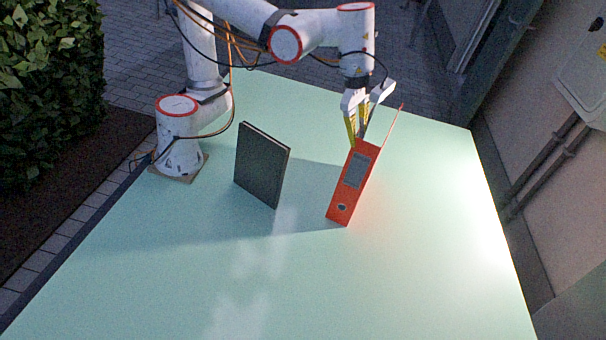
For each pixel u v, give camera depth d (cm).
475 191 136.3
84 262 83.8
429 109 349.6
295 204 111.9
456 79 423.6
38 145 169.2
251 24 72.1
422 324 89.7
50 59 171.4
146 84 281.1
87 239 88.4
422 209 122.3
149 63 306.3
